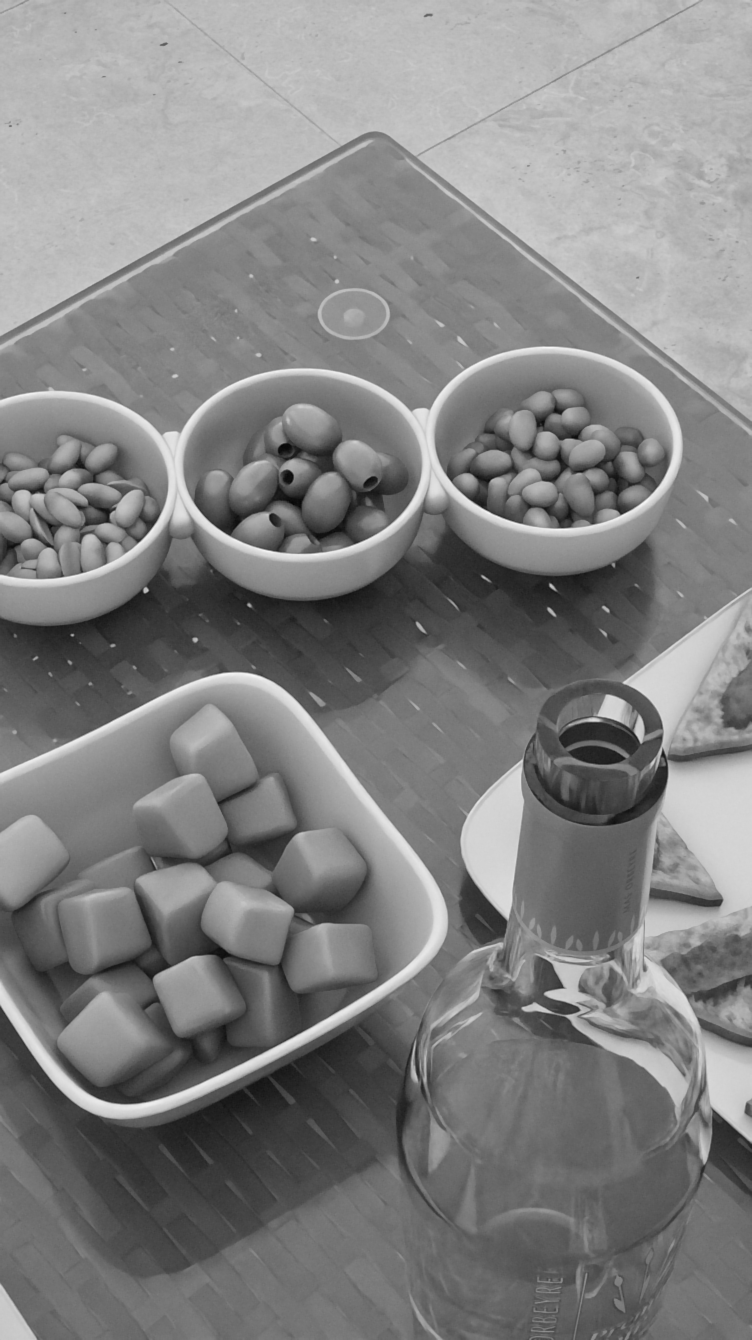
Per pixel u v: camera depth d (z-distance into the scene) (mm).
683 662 929
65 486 954
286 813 858
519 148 1681
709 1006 842
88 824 871
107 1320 799
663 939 854
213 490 944
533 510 940
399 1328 798
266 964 816
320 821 865
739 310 1590
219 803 858
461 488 951
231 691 871
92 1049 791
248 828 856
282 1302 802
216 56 1738
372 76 1725
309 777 865
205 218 1640
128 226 1635
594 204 1648
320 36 1751
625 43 1749
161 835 837
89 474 962
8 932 853
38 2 1773
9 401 963
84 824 871
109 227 1635
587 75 1726
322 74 1727
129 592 933
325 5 1772
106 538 941
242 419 979
